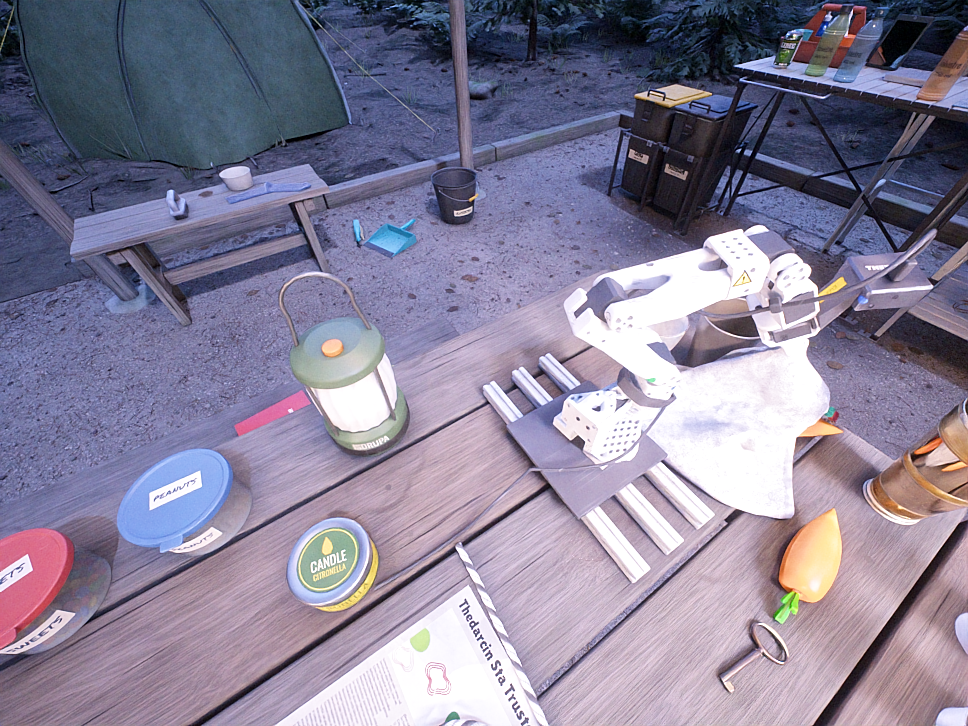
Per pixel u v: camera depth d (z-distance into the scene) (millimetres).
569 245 2224
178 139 2917
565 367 607
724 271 317
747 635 373
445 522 451
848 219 1964
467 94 2221
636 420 491
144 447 886
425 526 449
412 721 337
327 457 511
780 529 438
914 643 366
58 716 345
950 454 361
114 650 377
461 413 556
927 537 429
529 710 340
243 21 2996
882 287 295
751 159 2149
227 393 1552
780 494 455
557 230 2338
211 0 2933
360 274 2079
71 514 468
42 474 1332
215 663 368
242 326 1820
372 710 343
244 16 2993
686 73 4101
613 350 362
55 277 2119
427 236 2319
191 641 380
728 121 1809
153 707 348
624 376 437
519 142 3067
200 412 1493
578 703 343
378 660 366
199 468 431
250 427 905
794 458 1308
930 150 1608
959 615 380
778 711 337
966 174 1290
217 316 1873
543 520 450
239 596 405
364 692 351
